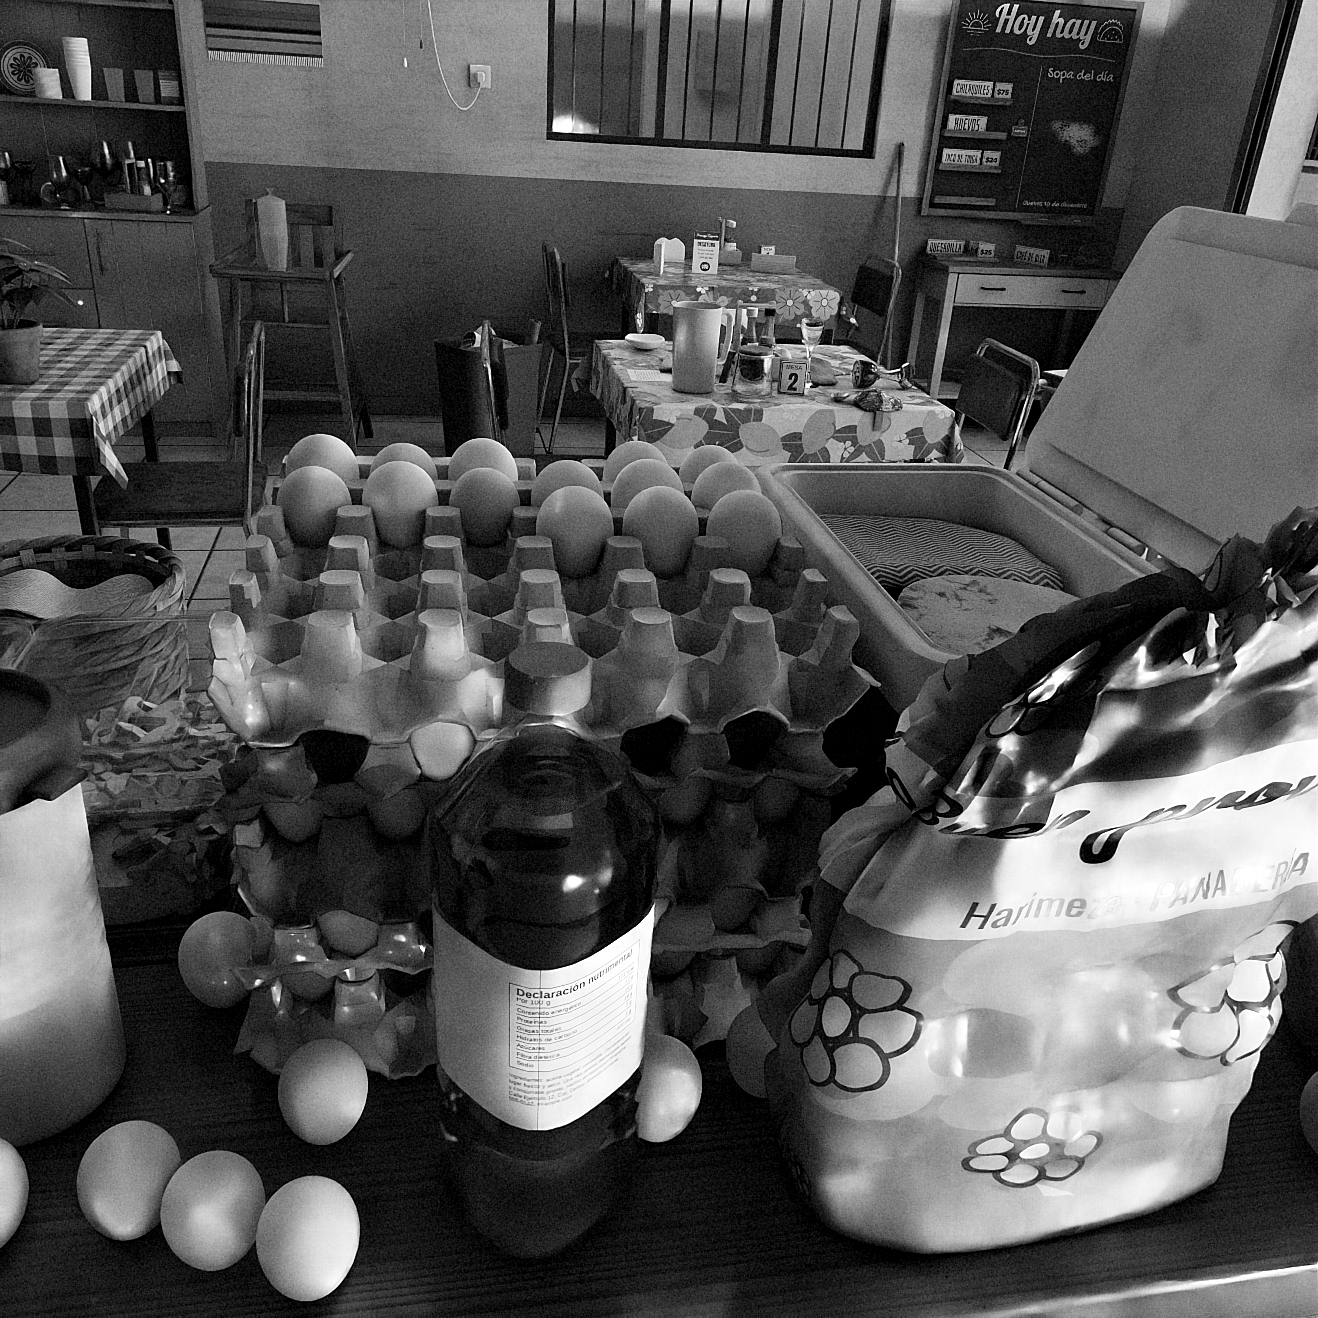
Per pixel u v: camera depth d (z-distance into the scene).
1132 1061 0.496
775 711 0.538
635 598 0.568
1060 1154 0.509
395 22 4.650
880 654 0.581
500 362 3.096
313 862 0.554
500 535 0.661
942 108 5.159
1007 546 0.771
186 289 4.555
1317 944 0.626
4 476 4.251
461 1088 0.486
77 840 0.517
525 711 0.417
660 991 0.627
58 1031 0.530
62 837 0.504
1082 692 0.426
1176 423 0.703
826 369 3.127
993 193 5.380
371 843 0.555
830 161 5.205
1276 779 0.443
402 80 4.747
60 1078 0.539
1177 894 0.451
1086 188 5.451
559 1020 0.445
